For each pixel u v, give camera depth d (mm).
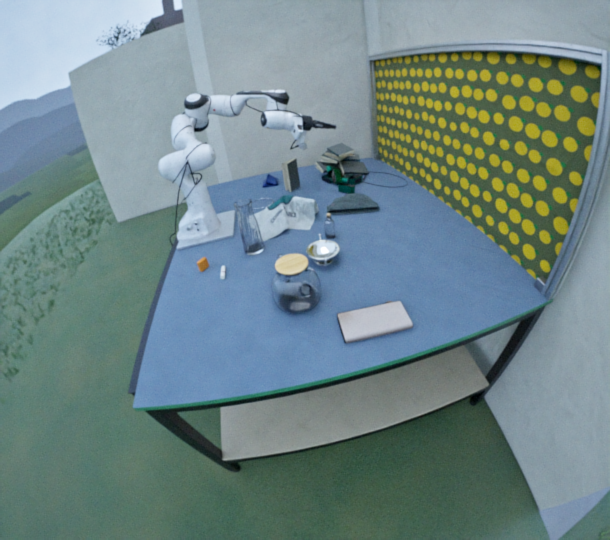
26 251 3879
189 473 1054
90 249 3166
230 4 1209
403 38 1116
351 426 992
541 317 775
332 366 633
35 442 1047
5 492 668
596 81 307
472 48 646
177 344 729
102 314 2043
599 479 394
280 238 1112
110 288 2341
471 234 998
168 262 1087
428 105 1100
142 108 2833
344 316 726
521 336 800
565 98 430
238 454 933
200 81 1527
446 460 988
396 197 1314
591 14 207
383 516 847
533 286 731
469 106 841
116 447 1131
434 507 830
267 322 766
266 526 857
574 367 612
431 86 1018
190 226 1162
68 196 7174
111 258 2832
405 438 1117
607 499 485
